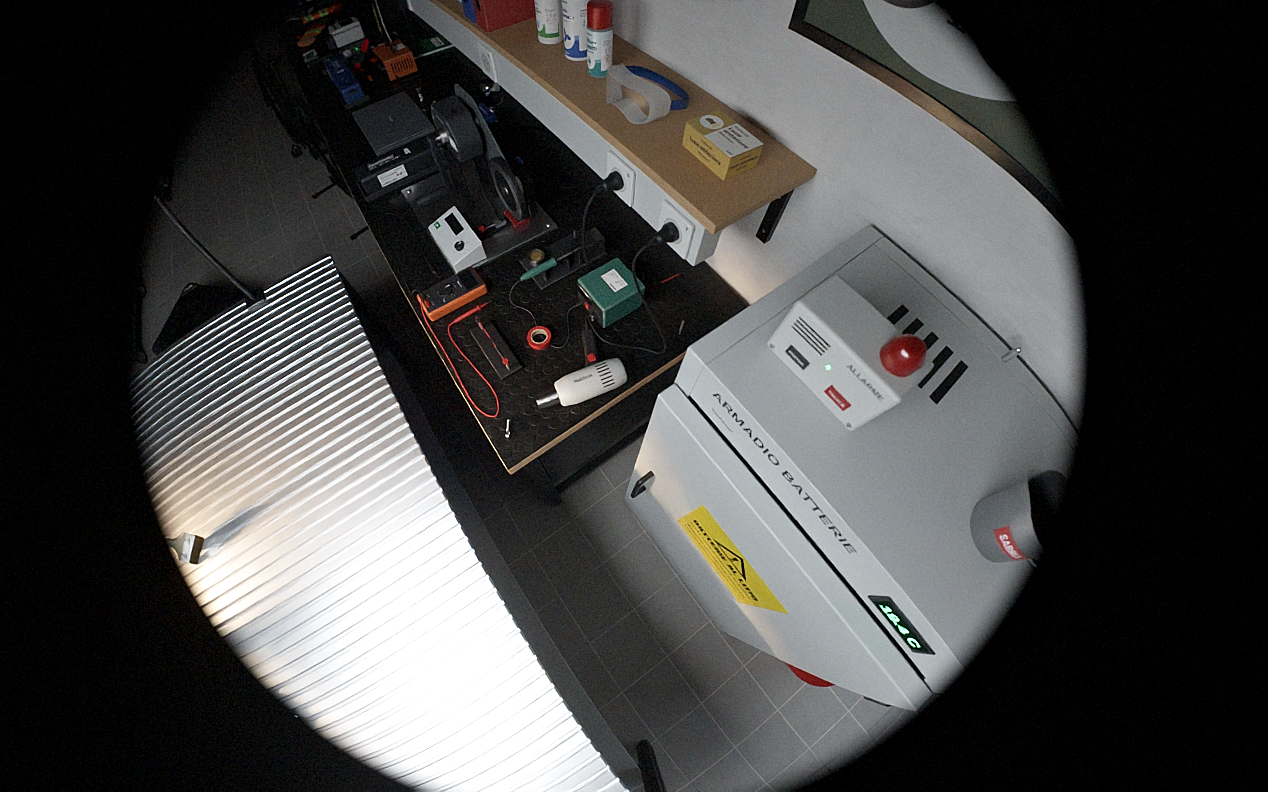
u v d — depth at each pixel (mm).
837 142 682
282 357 1098
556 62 912
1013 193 484
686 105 793
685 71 877
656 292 1132
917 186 605
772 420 526
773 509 580
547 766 690
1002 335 598
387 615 814
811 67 643
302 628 788
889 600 455
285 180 2677
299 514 904
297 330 1139
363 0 1972
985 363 567
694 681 1416
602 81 872
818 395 534
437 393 1945
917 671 474
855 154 667
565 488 1578
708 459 623
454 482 1528
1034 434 513
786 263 944
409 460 973
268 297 1195
